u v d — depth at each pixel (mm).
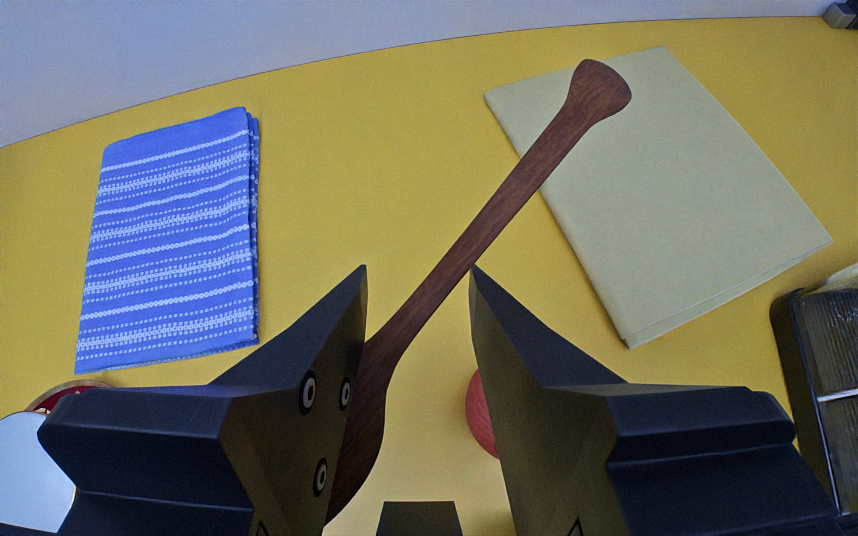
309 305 344
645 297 315
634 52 427
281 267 357
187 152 390
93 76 384
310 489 82
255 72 443
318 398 84
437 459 300
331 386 92
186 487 53
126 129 421
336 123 416
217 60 415
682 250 327
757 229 328
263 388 69
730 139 369
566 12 456
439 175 391
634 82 408
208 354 324
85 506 54
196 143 391
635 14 472
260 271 356
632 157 369
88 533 51
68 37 339
